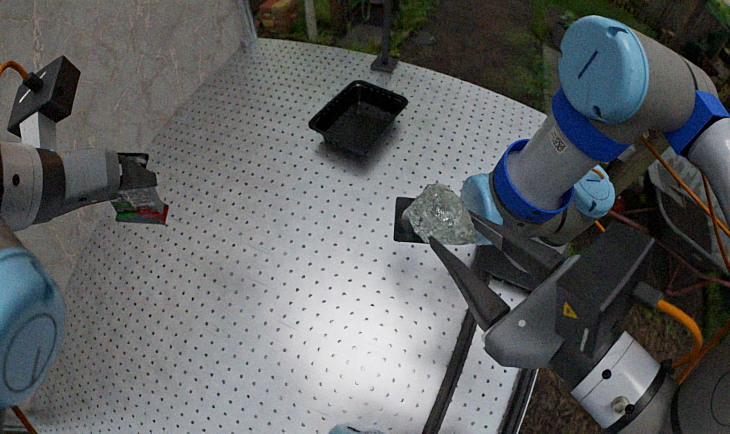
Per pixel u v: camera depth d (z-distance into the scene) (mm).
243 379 453
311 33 1999
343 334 488
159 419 412
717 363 80
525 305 211
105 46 373
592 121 169
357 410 443
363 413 442
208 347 469
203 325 483
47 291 69
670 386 122
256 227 558
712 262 889
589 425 1104
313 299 508
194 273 517
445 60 2003
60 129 363
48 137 131
